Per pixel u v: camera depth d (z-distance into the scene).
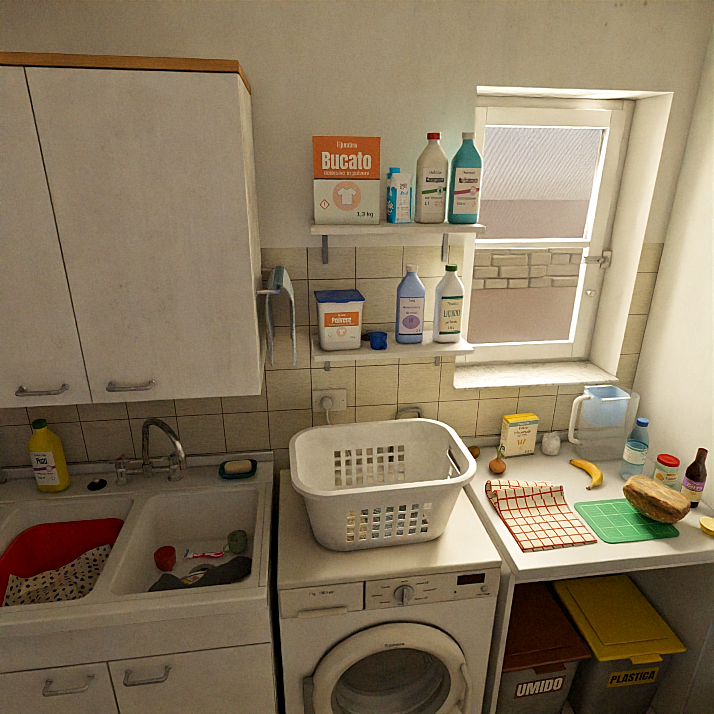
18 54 0.943
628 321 1.735
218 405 1.632
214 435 1.668
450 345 1.498
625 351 1.776
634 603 1.725
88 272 1.101
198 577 1.442
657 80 1.463
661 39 1.425
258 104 1.341
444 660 1.344
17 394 1.138
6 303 1.100
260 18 1.273
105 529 1.513
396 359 1.663
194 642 1.220
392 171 1.357
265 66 1.312
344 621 1.304
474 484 1.599
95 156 1.024
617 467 1.697
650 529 1.399
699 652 1.546
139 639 1.193
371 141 1.283
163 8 1.238
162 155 1.040
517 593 1.763
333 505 1.231
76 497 1.527
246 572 1.467
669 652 1.564
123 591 1.271
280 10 1.273
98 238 1.080
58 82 0.971
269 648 1.260
